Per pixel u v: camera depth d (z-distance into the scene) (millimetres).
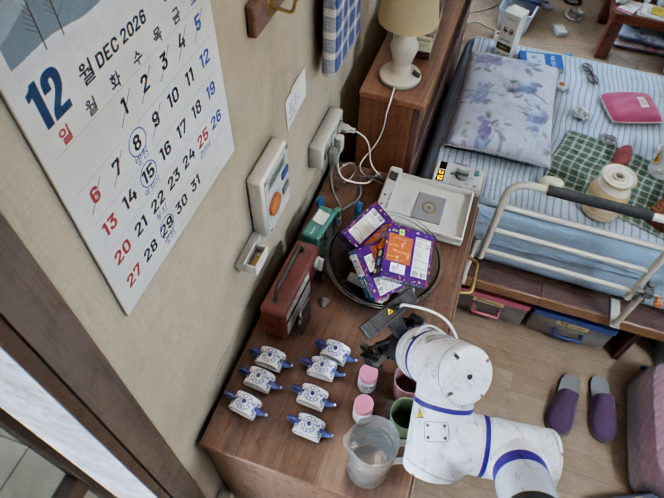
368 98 1522
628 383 2078
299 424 1167
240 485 1437
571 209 1857
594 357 2136
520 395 2033
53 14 474
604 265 1859
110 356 737
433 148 2035
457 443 891
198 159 815
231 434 1180
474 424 909
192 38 704
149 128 666
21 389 638
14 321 529
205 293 1003
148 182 698
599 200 1504
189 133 766
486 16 3516
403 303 1005
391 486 1130
